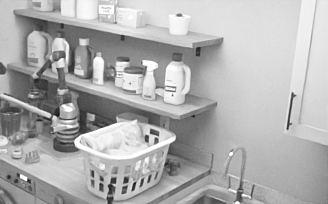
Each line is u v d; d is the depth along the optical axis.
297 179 2.516
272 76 2.496
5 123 3.073
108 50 3.181
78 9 2.971
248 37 2.539
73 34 3.360
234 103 2.668
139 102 2.625
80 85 2.880
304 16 2.005
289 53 2.415
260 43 2.503
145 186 2.498
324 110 2.036
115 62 3.163
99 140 2.538
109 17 2.861
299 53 2.050
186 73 2.572
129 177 2.350
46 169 2.684
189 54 2.791
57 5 3.406
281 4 2.391
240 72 2.608
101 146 2.528
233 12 2.565
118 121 2.998
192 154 2.894
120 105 3.208
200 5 2.683
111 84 2.944
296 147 2.487
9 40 3.279
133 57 3.059
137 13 2.719
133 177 2.367
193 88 2.819
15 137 2.962
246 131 2.654
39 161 2.779
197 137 2.868
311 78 2.046
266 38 2.477
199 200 2.665
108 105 3.278
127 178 2.434
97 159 2.425
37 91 3.059
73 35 3.362
